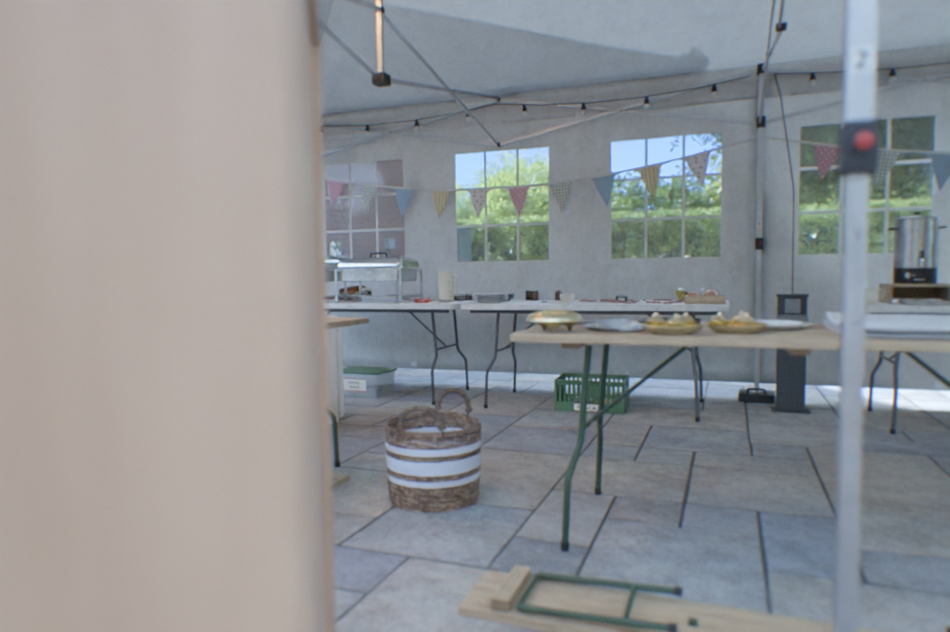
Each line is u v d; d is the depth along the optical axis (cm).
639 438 384.0
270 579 29.1
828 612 185.6
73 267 26.7
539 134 537.4
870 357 469.5
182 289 27.6
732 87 489.4
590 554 225.9
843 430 115.4
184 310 27.7
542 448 364.6
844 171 111.1
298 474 29.0
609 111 516.4
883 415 437.2
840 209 470.4
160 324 27.5
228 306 28.0
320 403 95.5
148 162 27.0
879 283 426.3
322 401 98.0
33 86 26.0
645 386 561.0
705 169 493.4
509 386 570.4
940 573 208.7
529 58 492.3
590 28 452.4
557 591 194.1
